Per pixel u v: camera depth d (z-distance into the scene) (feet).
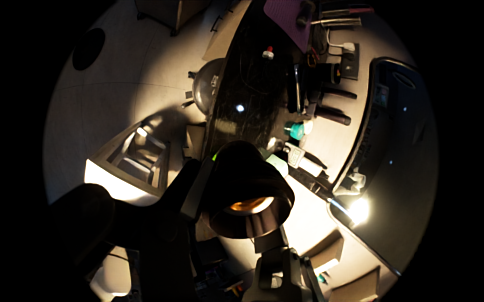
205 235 1.323
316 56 0.809
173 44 1.452
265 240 0.174
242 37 0.434
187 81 2.214
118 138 0.995
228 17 0.854
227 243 3.531
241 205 0.218
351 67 0.665
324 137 1.238
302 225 1.409
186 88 2.299
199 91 1.315
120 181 0.694
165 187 1.305
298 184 1.570
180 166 3.272
